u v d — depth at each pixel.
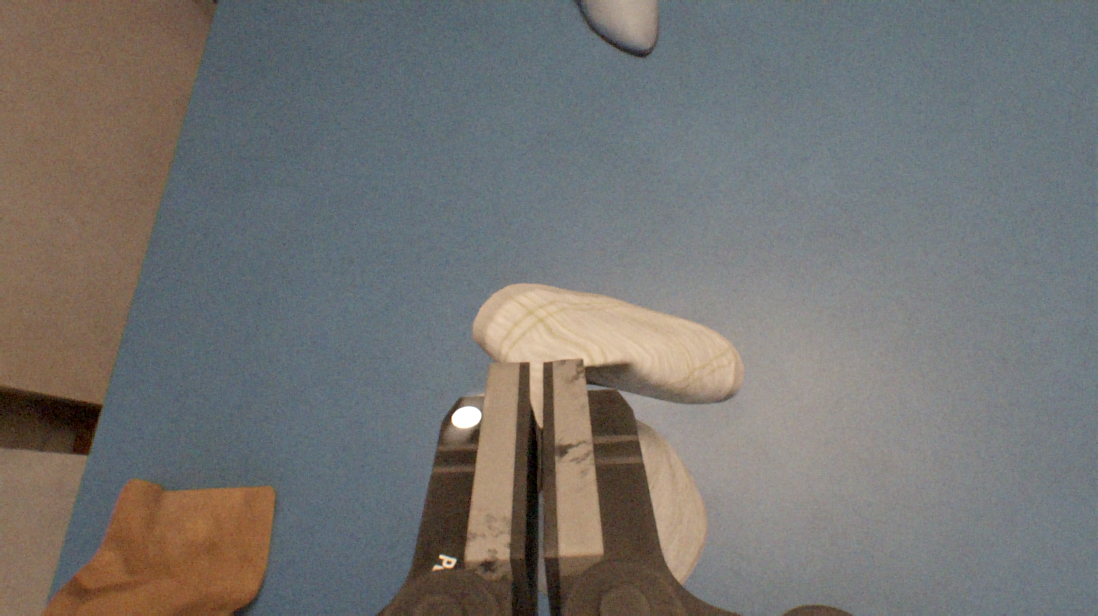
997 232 0.471
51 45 0.889
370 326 0.512
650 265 0.499
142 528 0.472
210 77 0.641
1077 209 0.469
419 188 0.556
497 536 0.062
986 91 0.516
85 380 0.912
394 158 0.572
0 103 0.809
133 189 1.026
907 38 0.545
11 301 0.808
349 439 0.480
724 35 0.573
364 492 0.463
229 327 0.530
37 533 0.773
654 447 0.146
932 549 0.401
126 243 1.004
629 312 0.123
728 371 0.127
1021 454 0.414
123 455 0.500
